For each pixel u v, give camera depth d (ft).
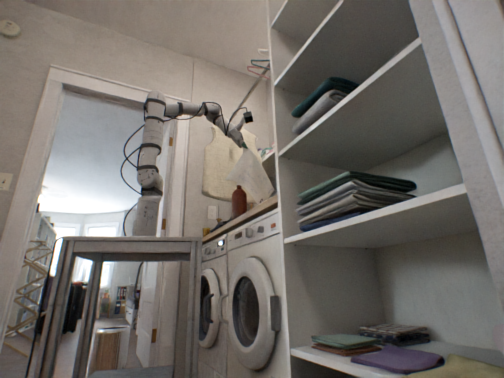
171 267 6.668
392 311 3.469
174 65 8.630
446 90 1.524
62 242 3.093
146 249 3.259
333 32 3.177
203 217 7.415
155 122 4.308
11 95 6.346
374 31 3.180
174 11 7.544
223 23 7.927
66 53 7.225
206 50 8.799
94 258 3.796
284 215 3.356
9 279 5.295
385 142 3.333
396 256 3.518
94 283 3.952
